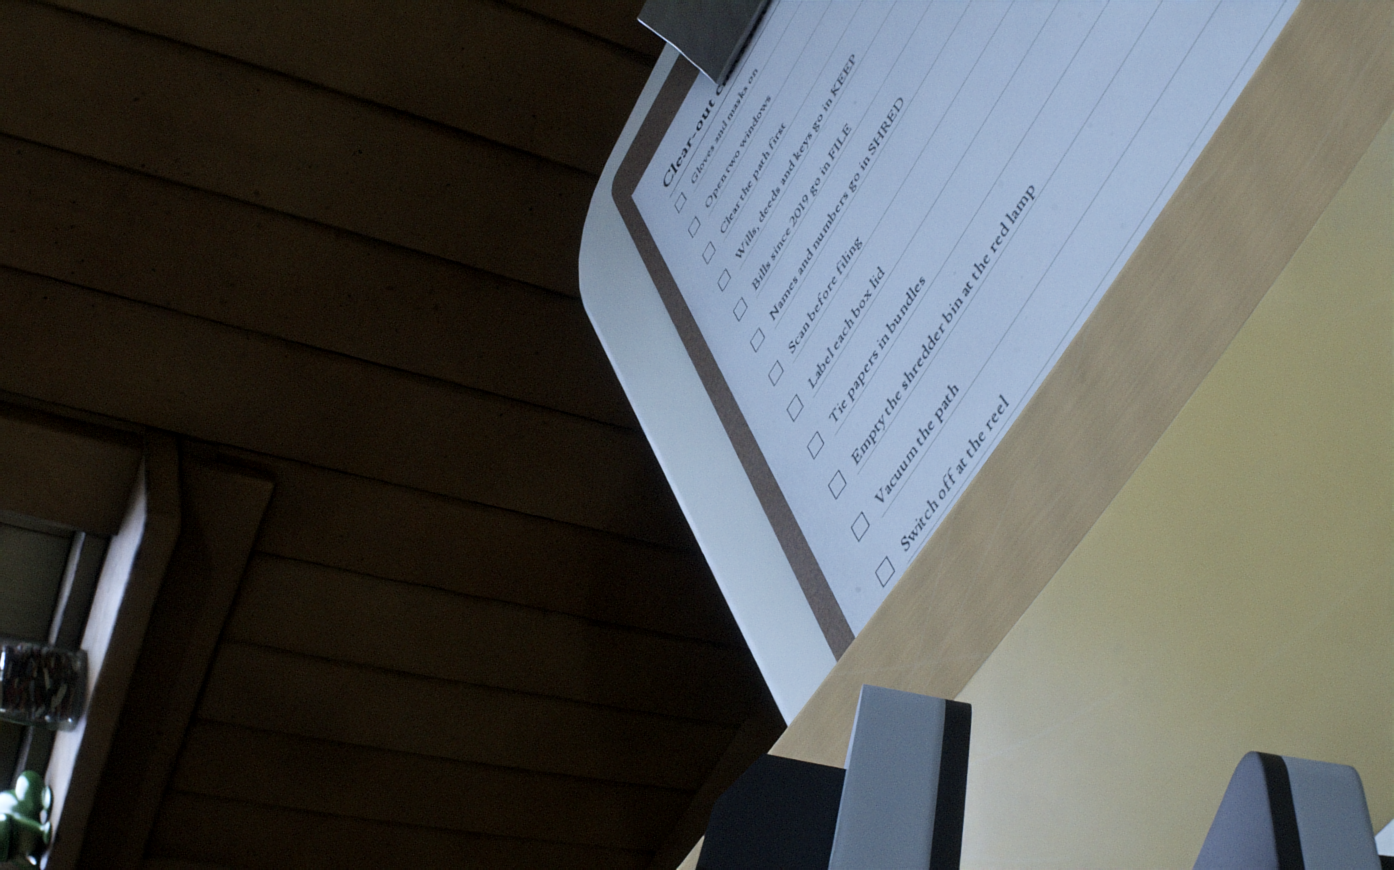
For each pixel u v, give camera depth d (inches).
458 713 52.23
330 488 45.08
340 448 44.37
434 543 47.53
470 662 50.98
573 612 51.07
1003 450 5.94
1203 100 11.67
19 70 34.66
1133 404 5.35
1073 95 13.16
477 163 40.43
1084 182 12.79
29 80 34.91
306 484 44.72
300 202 39.42
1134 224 12.12
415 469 45.65
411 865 56.33
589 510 48.68
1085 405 5.58
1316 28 4.89
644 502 49.20
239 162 38.18
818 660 14.94
